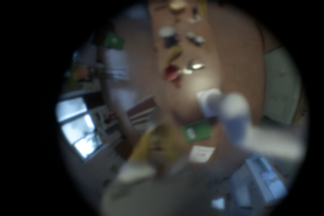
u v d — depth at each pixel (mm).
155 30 152
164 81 331
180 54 226
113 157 1788
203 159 606
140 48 782
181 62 266
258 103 927
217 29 412
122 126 2205
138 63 987
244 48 475
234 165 2216
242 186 1558
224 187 2799
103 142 1513
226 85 991
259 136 89
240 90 952
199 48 209
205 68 263
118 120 2089
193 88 328
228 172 2653
